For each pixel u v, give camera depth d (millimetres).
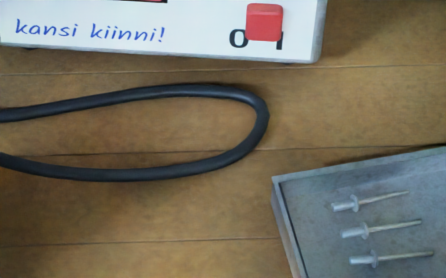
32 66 614
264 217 568
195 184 577
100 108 601
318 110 602
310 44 592
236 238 562
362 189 573
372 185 574
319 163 585
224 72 614
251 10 570
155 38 595
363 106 604
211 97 603
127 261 554
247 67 616
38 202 570
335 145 591
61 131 593
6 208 568
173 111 600
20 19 590
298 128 596
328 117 600
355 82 612
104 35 595
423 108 604
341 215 564
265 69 616
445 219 564
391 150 590
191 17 582
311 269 549
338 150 590
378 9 639
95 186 576
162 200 572
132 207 570
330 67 618
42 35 598
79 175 564
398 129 597
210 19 582
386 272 549
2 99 603
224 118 599
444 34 630
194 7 576
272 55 600
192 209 570
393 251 555
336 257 552
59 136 591
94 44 601
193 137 592
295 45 593
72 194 573
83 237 561
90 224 564
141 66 615
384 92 609
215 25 585
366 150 590
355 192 572
